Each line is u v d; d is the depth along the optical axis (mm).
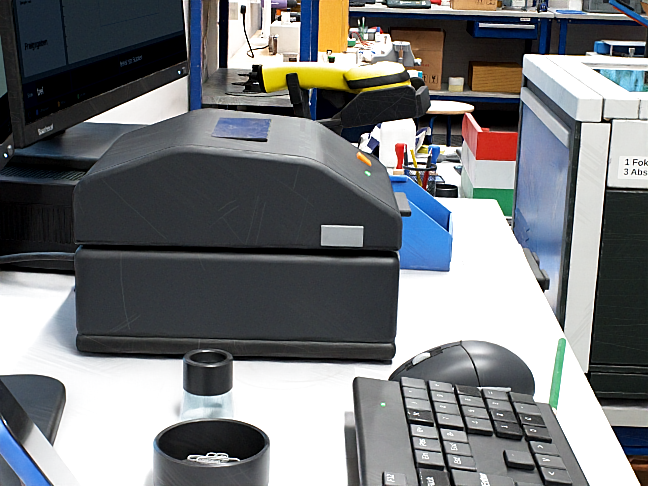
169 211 908
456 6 8857
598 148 1560
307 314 930
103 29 1212
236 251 924
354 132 6435
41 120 1052
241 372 920
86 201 906
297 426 825
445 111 5871
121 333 933
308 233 914
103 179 902
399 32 9092
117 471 749
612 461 785
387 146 3224
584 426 840
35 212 1138
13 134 1013
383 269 921
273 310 929
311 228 913
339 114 1413
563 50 8849
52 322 1020
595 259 1597
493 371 869
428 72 9173
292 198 907
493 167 2712
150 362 935
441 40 9103
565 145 1597
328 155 958
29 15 1027
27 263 1154
